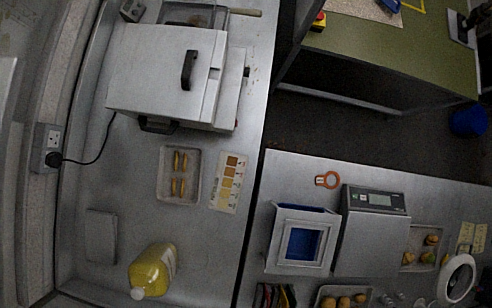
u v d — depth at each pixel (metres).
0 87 0.261
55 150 0.591
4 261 0.472
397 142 1.700
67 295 0.694
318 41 0.884
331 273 0.779
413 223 0.785
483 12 0.693
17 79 0.275
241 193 0.797
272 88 1.556
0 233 0.268
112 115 0.813
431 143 1.697
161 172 0.796
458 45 0.884
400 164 1.690
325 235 0.651
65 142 0.709
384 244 0.689
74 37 0.622
